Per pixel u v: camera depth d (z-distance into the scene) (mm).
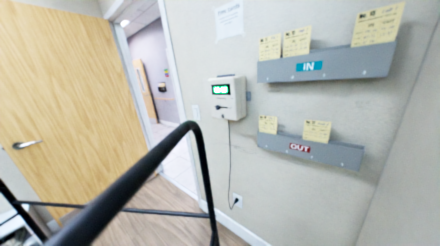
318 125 544
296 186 731
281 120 667
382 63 391
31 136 1136
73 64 1267
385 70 392
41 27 1104
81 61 1305
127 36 4031
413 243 299
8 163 1150
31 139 1137
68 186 1346
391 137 459
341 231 661
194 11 768
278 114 666
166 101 3983
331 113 538
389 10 361
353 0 416
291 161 703
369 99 462
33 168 1165
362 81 459
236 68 724
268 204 894
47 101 1177
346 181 581
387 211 420
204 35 779
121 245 1235
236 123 841
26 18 1046
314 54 476
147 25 3388
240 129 837
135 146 1789
